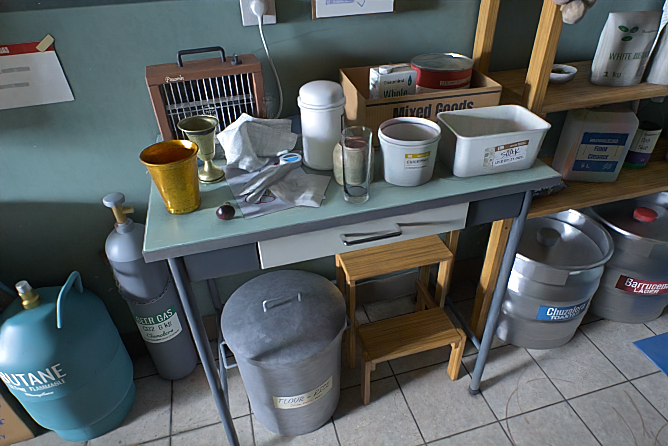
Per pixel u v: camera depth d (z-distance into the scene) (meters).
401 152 0.866
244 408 1.424
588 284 1.401
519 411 1.390
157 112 0.998
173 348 1.427
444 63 1.106
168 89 1.046
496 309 1.205
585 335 1.628
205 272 0.861
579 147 1.384
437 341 1.339
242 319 1.183
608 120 1.326
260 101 1.065
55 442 1.348
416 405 1.416
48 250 1.281
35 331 1.117
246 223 0.819
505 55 1.332
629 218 1.610
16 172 1.134
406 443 1.316
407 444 1.314
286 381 1.153
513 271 1.446
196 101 1.061
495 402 1.417
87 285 1.385
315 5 1.067
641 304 1.595
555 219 1.658
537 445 1.301
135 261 1.198
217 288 1.538
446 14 1.211
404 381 1.489
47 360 1.113
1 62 0.990
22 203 1.183
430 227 0.953
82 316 1.192
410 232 0.945
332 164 0.978
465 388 1.461
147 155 0.819
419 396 1.442
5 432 1.306
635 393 1.430
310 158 0.977
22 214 1.200
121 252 1.178
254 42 1.115
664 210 1.659
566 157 1.423
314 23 1.129
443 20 1.218
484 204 0.967
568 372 1.501
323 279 1.318
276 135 1.060
